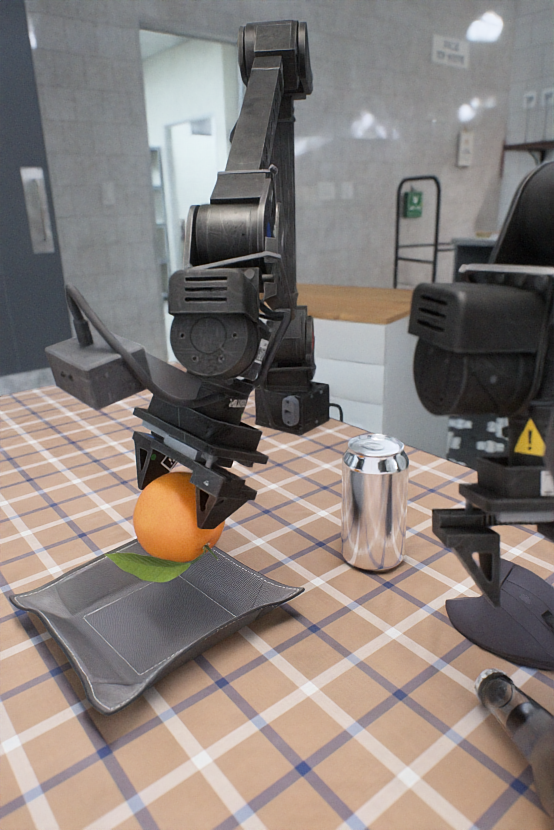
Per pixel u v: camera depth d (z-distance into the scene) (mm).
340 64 4026
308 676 472
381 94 4326
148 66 6669
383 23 4179
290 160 845
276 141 839
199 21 3331
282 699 450
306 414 962
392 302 2032
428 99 4651
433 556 625
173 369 451
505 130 5383
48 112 2951
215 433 456
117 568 584
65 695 460
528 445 348
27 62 2738
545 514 338
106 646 505
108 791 383
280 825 359
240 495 454
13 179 2817
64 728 431
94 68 3039
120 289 3411
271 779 388
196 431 462
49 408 1136
